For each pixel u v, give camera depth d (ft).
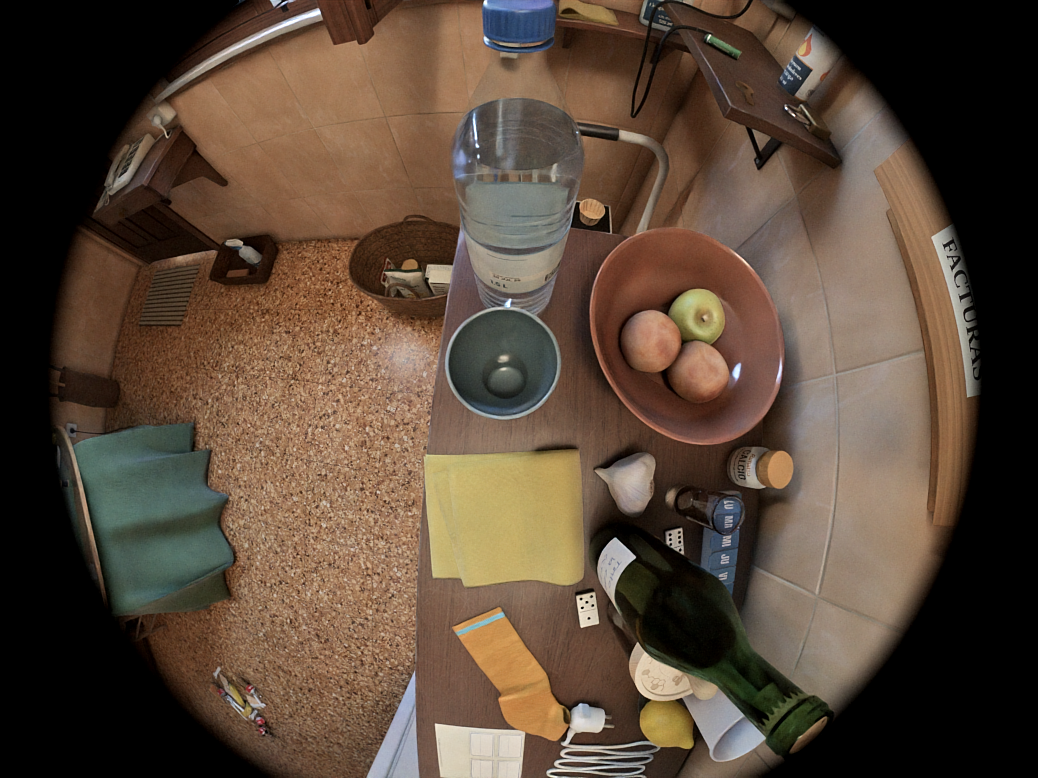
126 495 2.182
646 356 1.033
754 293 1.047
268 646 3.351
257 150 2.473
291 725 3.020
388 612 3.560
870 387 0.685
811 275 0.962
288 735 2.949
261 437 3.941
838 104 0.583
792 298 1.086
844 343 0.808
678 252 1.119
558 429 1.199
